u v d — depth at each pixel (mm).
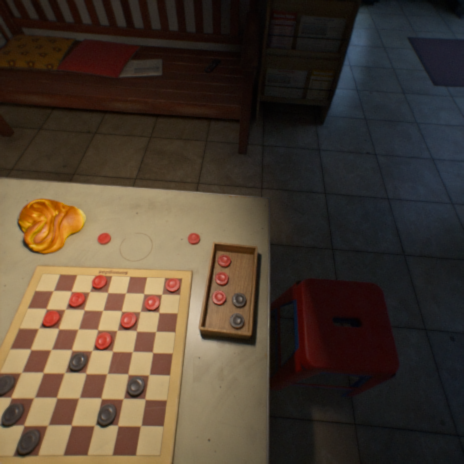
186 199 769
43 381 519
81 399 506
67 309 590
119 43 1833
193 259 673
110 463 461
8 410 488
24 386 515
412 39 2906
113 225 717
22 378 521
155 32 1882
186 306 602
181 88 1683
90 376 526
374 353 800
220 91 1679
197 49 1940
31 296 602
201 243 697
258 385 536
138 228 714
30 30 2005
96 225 715
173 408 503
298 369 833
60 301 599
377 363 786
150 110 1684
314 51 1778
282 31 1735
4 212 727
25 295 603
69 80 1689
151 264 663
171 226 721
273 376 1084
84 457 465
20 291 618
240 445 487
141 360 543
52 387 515
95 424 488
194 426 499
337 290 897
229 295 624
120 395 511
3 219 716
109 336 555
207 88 1691
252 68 1398
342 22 1685
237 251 673
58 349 549
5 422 479
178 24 1839
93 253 673
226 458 477
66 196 761
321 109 2165
